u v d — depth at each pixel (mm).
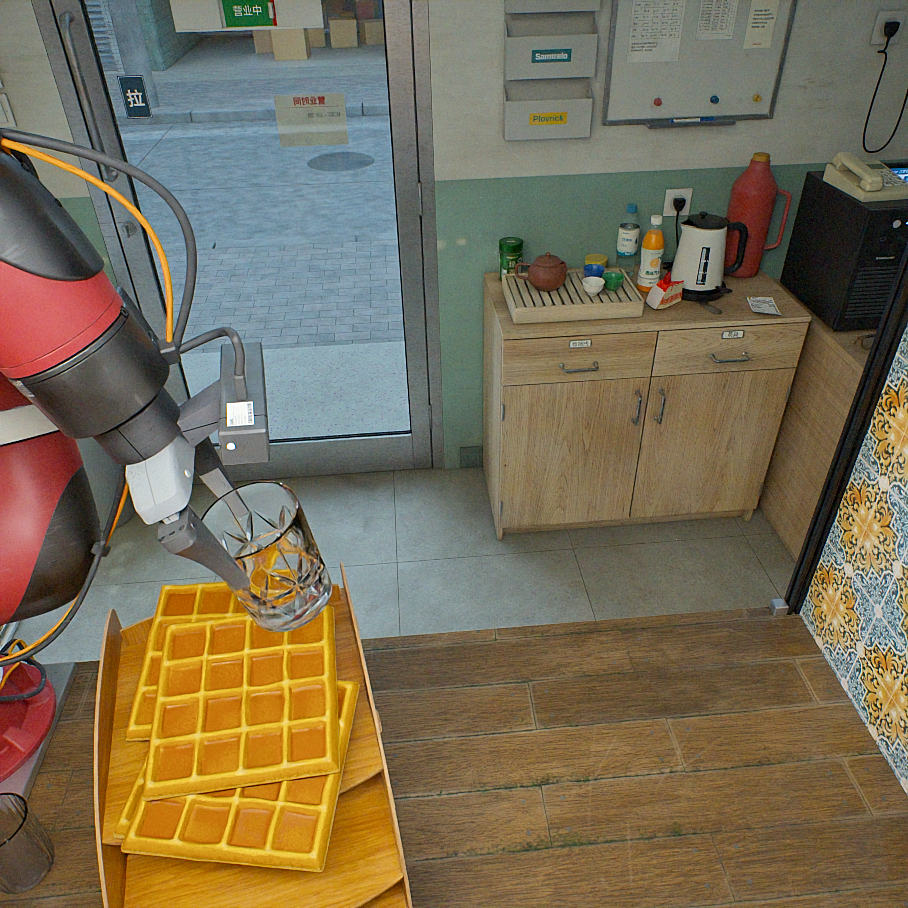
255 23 2012
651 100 2202
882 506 904
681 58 2142
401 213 2340
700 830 864
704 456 2445
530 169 2295
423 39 2062
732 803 889
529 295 2214
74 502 758
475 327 2591
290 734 657
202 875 686
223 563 538
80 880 832
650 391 2275
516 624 2303
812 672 1037
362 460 2885
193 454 536
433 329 2583
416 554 2558
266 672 701
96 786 655
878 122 2307
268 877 684
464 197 2325
